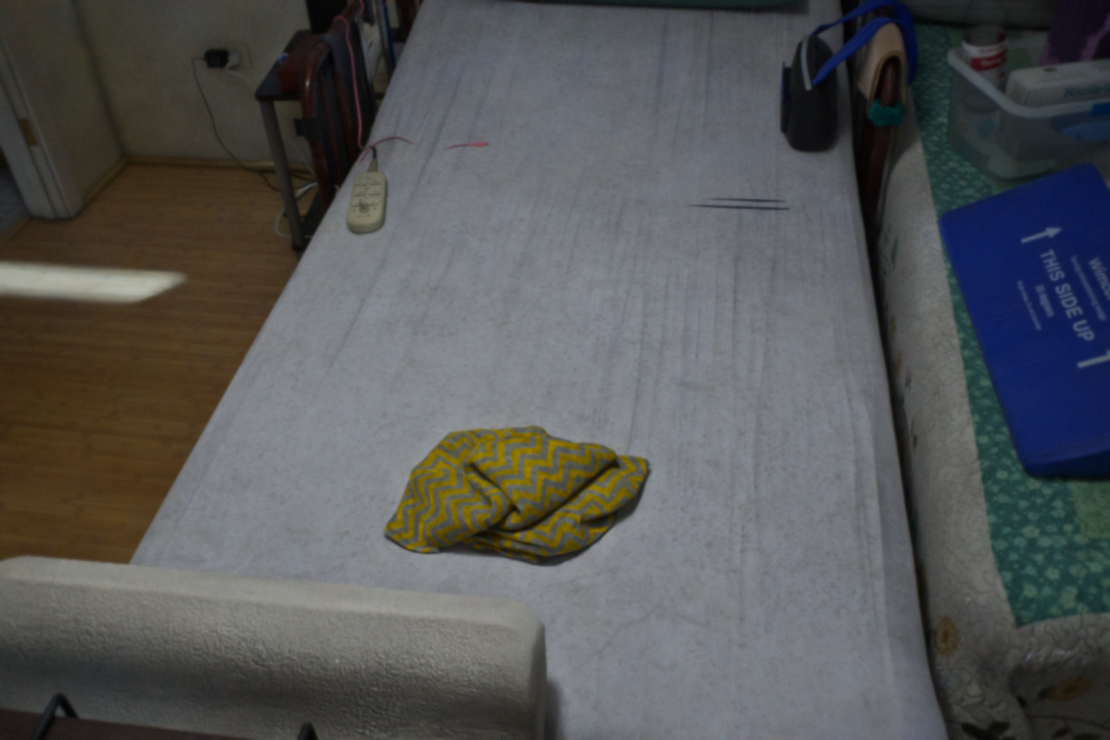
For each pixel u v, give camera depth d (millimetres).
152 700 982
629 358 1422
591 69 2035
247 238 2950
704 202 1732
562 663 1060
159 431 2348
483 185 1801
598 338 1458
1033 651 1055
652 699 1023
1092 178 1465
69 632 975
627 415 1335
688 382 1379
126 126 3261
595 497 1183
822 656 1051
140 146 3301
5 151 2965
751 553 1155
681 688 1031
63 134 3022
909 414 1447
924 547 1268
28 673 997
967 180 1685
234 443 1330
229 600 957
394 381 1408
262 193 3140
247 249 2907
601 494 1185
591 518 1175
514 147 1893
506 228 1685
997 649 1076
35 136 2905
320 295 1569
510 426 1330
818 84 1740
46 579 991
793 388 1360
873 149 1763
